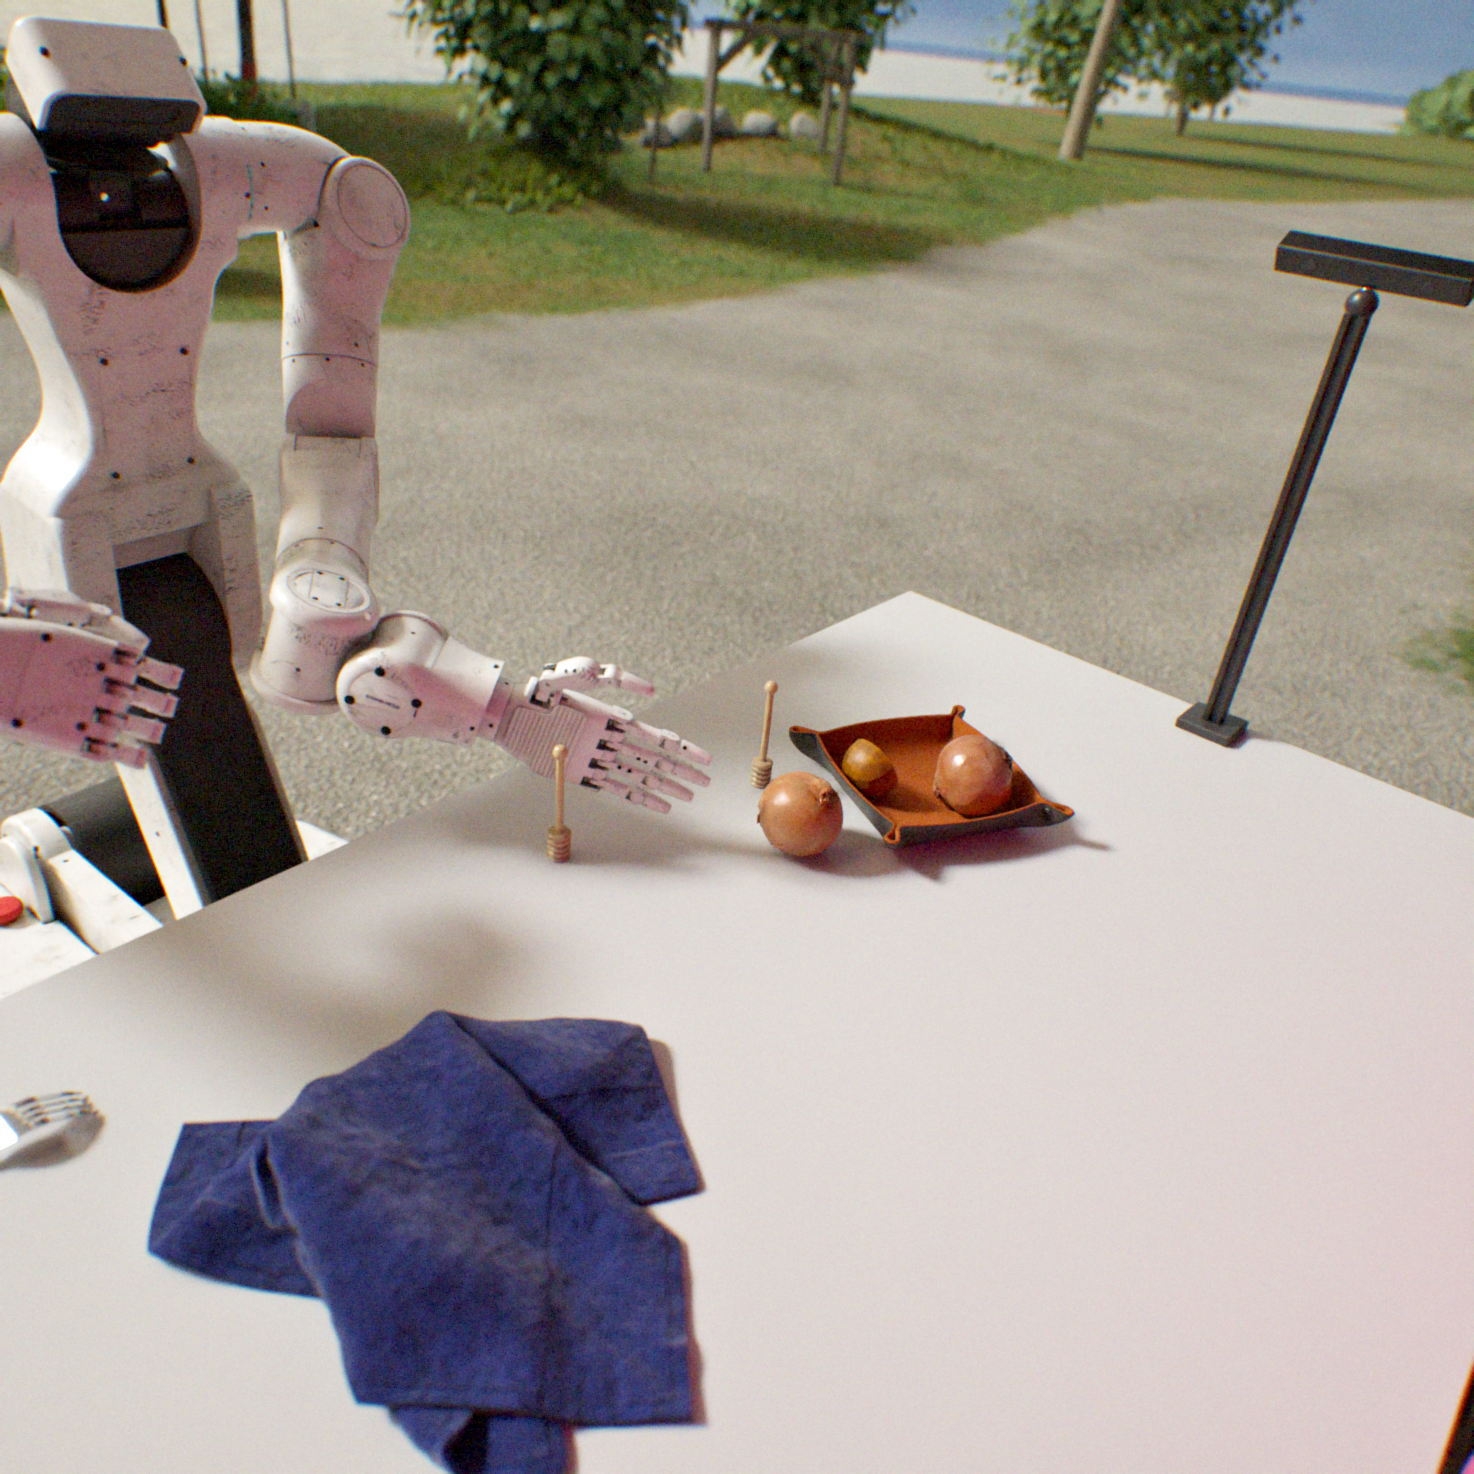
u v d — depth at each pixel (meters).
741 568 3.546
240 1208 0.663
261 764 1.293
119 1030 0.790
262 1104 0.749
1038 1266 0.702
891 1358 0.643
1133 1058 0.858
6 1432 0.569
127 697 0.777
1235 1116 0.819
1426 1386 0.659
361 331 1.172
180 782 1.226
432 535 3.538
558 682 0.935
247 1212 0.663
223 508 1.183
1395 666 3.383
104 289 1.000
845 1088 0.807
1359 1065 0.874
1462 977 0.975
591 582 3.353
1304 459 1.151
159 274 1.040
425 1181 0.668
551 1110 0.739
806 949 0.927
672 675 2.918
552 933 0.915
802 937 0.939
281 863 1.310
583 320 6.247
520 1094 0.724
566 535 3.639
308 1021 0.813
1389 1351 0.676
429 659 0.941
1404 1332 0.687
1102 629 3.411
